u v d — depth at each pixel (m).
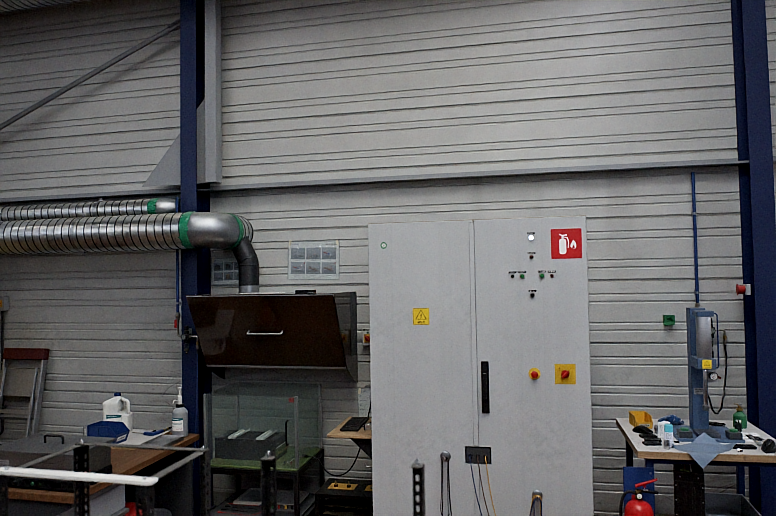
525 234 3.538
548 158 4.527
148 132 5.243
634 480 3.311
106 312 5.281
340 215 4.852
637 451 3.279
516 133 4.570
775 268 3.953
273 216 4.971
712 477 4.210
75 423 5.318
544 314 3.502
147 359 5.187
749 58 4.022
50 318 5.403
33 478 3.254
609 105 4.432
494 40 4.626
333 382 4.821
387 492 3.668
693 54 4.317
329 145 4.885
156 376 5.166
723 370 4.216
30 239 4.843
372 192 4.797
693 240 4.283
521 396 3.516
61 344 5.371
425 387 3.637
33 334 5.438
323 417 4.830
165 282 5.165
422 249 3.666
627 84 4.409
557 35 4.526
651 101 4.370
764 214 3.976
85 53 5.410
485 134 4.620
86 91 5.391
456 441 3.589
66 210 5.077
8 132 5.569
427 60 4.733
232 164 5.063
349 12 4.882
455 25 4.694
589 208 4.442
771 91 4.200
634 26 4.409
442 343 3.623
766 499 3.923
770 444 3.158
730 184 4.241
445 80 4.698
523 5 4.586
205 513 1.663
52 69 5.477
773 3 4.212
